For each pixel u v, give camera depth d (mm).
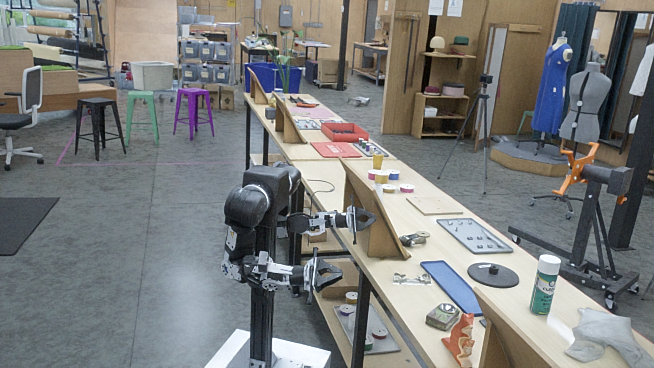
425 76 7885
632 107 6434
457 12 7688
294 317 3136
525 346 1063
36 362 2615
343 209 2289
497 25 6781
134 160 5917
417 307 1680
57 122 7381
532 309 1690
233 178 5539
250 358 1872
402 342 2595
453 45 7839
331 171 3027
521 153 6736
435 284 1831
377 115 9453
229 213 1524
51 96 7382
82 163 5691
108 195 4838
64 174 5312
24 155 5828
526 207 5269
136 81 9092
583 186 6087
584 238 3648
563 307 1740
